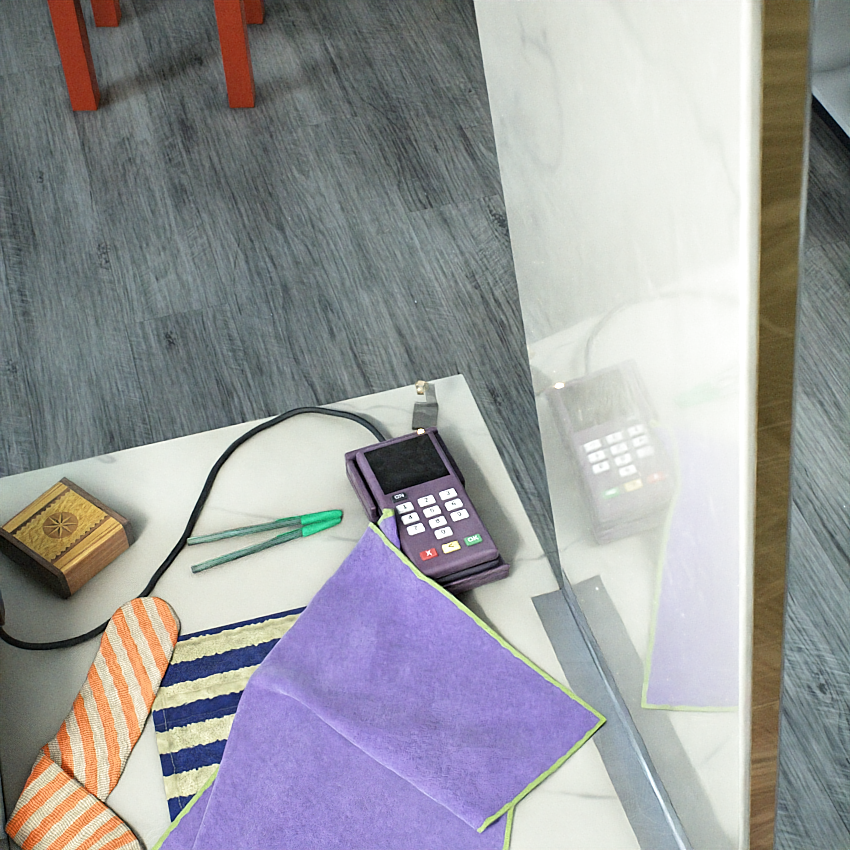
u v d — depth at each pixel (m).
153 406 2.566
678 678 0.961
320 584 1.349
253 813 1.179
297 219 2.906
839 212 2.886
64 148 3.080
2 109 3.180
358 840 1.169
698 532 0.776
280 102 3.176
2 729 1.252
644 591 0.976
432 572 1.305
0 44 3.353
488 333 2.674
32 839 1.176
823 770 2.059
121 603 1.339
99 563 1.354
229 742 1.222
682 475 0.769
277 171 3.012
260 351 2.654
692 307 0.649
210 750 1.229
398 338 2.670
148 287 2.778
